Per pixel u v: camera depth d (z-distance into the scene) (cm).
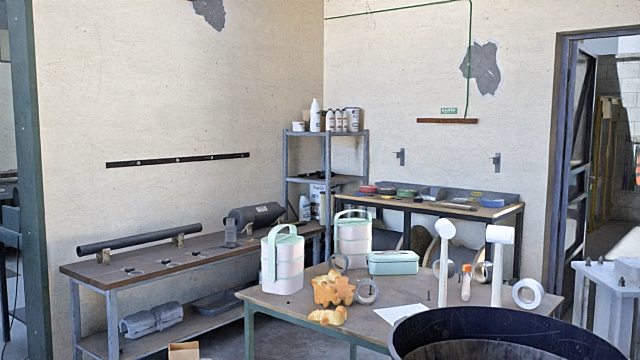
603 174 782.9
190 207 370.1
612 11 324.8
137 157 334.3
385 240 392.9
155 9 335.8
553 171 369.1
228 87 388.4
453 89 396.0
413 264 245.2
